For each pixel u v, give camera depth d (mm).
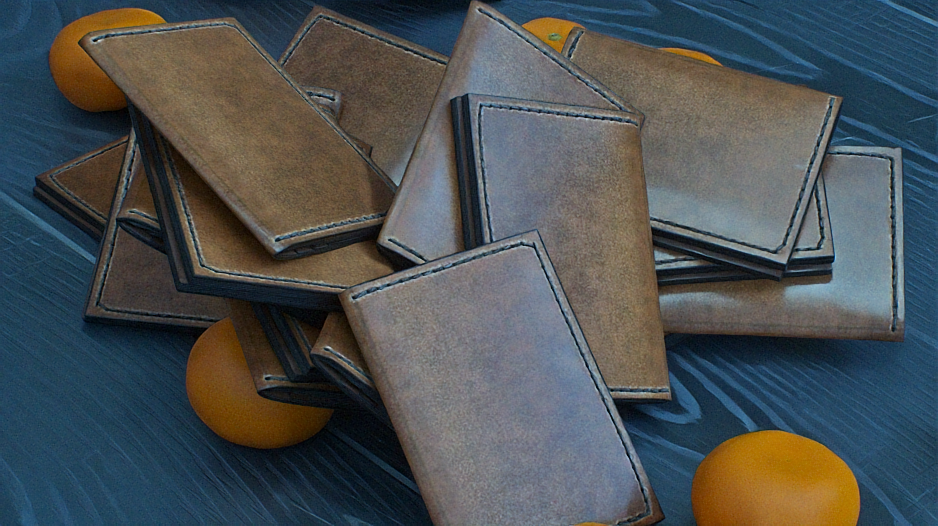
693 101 828
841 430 782
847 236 817
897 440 777
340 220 739
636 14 1019
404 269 726
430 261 731
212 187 721
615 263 783
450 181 762
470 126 762
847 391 799
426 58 863
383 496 753
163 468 765
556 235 770
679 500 752
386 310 718
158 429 782
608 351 771
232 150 736
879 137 935
